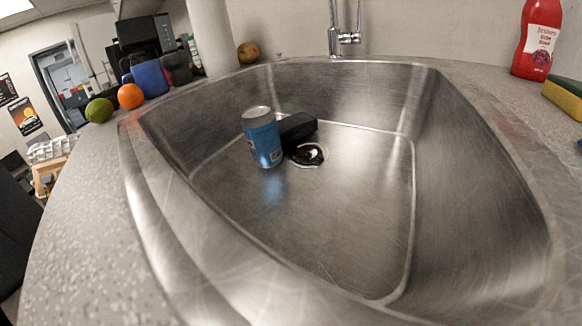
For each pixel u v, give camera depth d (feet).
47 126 3.778
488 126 0.276
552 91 0.265
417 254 0.423
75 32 1.807
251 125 0.857
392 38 1.205
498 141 0.229
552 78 0.263
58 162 1.773
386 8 1.110
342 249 0.548
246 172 1.028
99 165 0.332
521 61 0.487
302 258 0.539
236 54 1.590
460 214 0.294
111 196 0.228
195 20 1.228
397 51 1.234
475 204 0.251
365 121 1.273
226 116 1.313
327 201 0.768
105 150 0.417
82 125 13.686
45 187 1.357
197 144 1.108
